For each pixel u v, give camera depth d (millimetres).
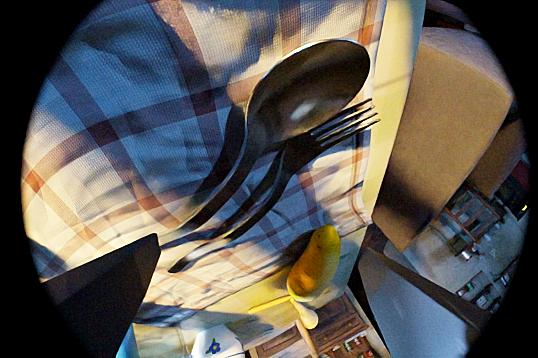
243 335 486
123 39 70
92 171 98
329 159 165
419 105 564
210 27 79
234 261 215
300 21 91
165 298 213
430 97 526
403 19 108
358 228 291
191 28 77
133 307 59
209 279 220
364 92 133
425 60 502
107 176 103
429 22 992
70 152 87
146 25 70
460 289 2715
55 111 74
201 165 122
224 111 106
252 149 112
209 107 102
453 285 2779
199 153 117
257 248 216
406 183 700
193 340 364
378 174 214
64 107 75
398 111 160
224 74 94
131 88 82
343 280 487
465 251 2885
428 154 589
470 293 2826
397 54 123
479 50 485
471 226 3234
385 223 871
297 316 577
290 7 85
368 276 76
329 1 89
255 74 100
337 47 88
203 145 114
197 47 82
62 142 83
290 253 256
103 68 73
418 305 53
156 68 81
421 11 108
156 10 68
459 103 463
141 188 116
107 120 86
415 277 59
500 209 3286
